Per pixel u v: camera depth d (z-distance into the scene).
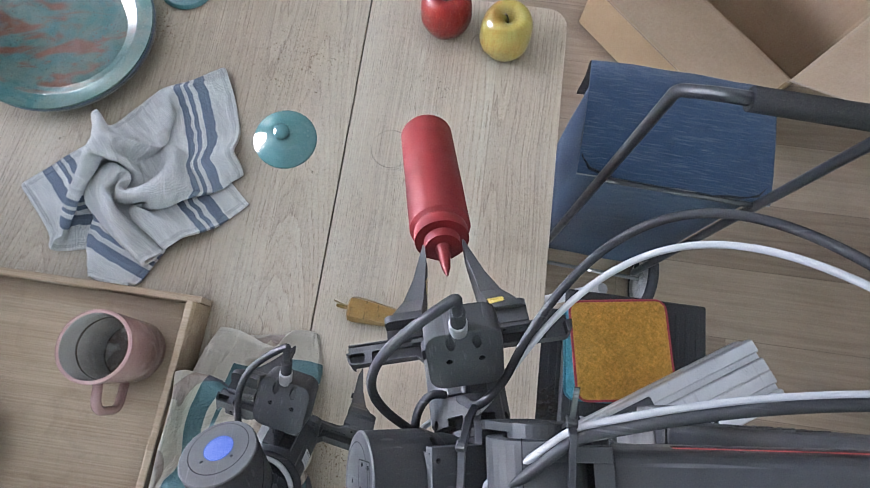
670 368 0.981
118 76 0.773
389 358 0.427
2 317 0.718
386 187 0.776
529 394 0.709
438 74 0.822
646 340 0.991
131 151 0.744
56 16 0.810
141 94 0.807
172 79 0.814
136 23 0.798
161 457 0.628
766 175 0.934
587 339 0.990
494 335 0.328
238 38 0.833
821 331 1.477
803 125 1.628
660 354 0.985
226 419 0.645
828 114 0.571
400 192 0.775
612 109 0.955
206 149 0.775
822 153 1.606
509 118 0.806
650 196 0.983
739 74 1.237
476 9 0.851
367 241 0.756
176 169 0.735
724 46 1.256
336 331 0.725
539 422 0.323
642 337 0.992
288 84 0.815
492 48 0.791
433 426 0.391
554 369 1.211
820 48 1.531
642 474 0.284
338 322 0.728
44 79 0.784
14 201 0.763
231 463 0.438
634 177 0.932
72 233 0.744
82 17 0.810
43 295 0.726
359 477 0.346
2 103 0.800
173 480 0.621
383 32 0.839
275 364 0.611
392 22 0.843
